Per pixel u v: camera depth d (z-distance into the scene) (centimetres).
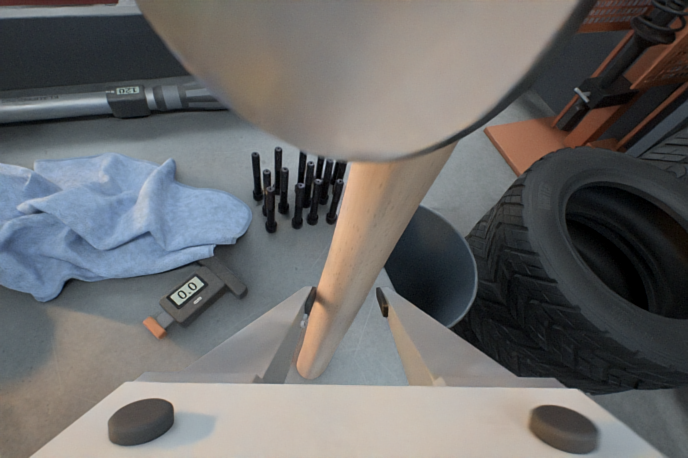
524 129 191.3
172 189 37.2
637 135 171.9
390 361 32.0
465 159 176.5
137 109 40.4
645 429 121.9
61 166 36.4
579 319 72.5
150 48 42.3
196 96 41.5
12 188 31.1
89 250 31.9
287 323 10.4
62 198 30.1
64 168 36.3
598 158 95.9
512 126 191.0
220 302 32.3
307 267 35.4
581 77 189.8
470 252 84.3
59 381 27.3
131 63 43.0
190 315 29.8
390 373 31.4
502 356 100.1
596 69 182.0
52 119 39.8
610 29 147.1
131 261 31.2
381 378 31.1
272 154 42.2
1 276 28.3
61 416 26.2
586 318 71.4
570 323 74.5
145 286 32.0
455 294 88.5
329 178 36.1
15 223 28.8
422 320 10.9
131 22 39.4
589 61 184.2
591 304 71.9
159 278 32.5
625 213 111.5
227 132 42.9
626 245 109.8
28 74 40.2
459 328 113.9
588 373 81.0
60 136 38.8
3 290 30.0
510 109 203.6
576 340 76.2
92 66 41.8
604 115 167.5
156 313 30.9
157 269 31.4
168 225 34.1
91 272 31.5
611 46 173.4
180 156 40.0
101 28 38.9
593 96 149.3
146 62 43.5
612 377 77.8
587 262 127.7
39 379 27.1
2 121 37.1
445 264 94.4
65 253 29.7
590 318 71.4
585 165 93.9
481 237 103.1
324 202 39.1
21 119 37.5
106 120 40.9
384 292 15.4
